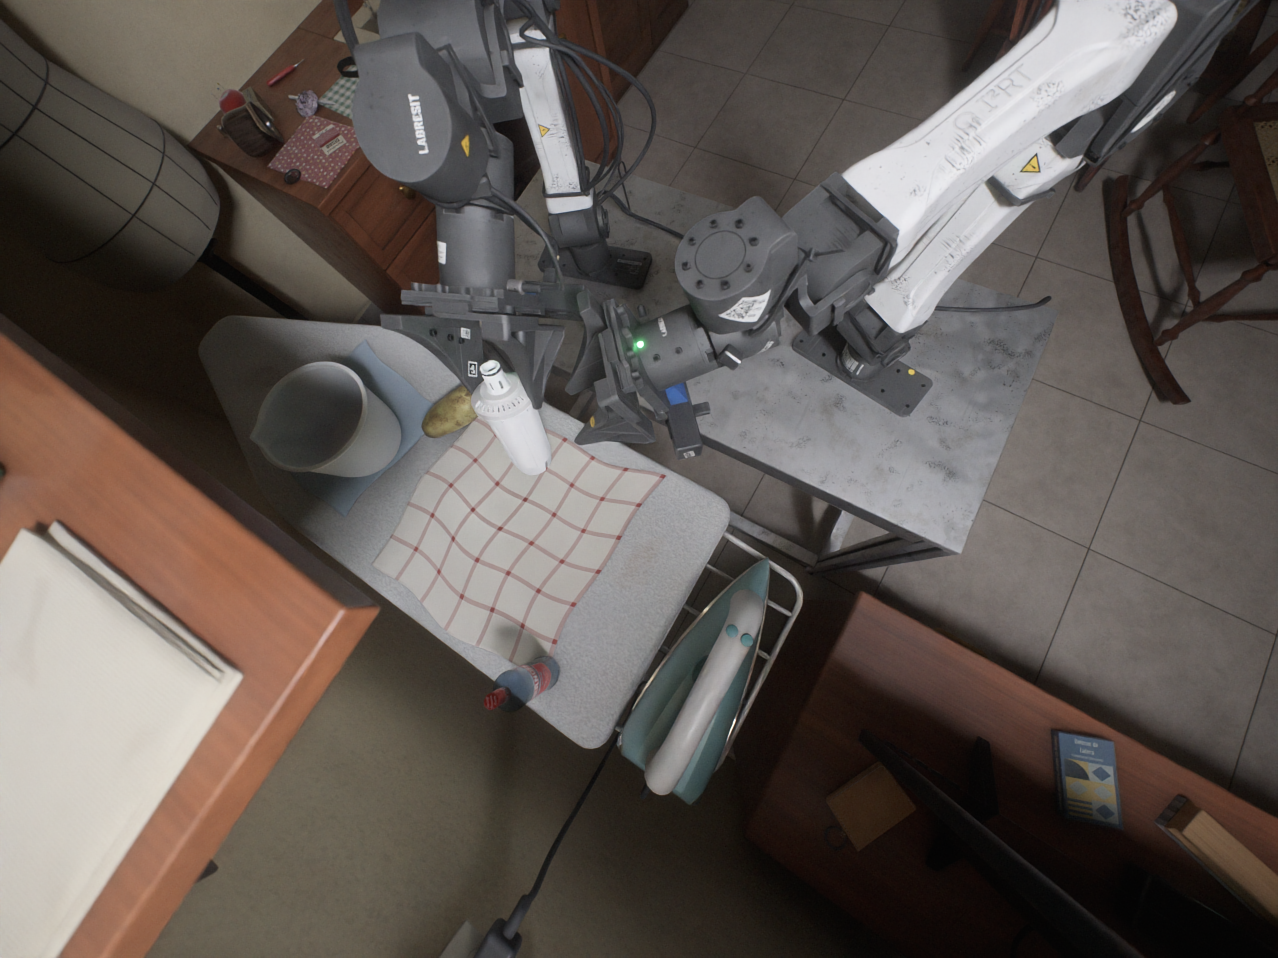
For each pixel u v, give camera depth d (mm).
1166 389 1293
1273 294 1390
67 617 168
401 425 692
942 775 592
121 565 177
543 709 554
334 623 159
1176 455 1307
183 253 909
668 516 597
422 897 360
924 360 666
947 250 443
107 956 141
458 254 325
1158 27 260
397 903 344
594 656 563
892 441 641
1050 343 1445
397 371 722
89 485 190
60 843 145
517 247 831
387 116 245
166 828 147
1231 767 1104
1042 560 1282
